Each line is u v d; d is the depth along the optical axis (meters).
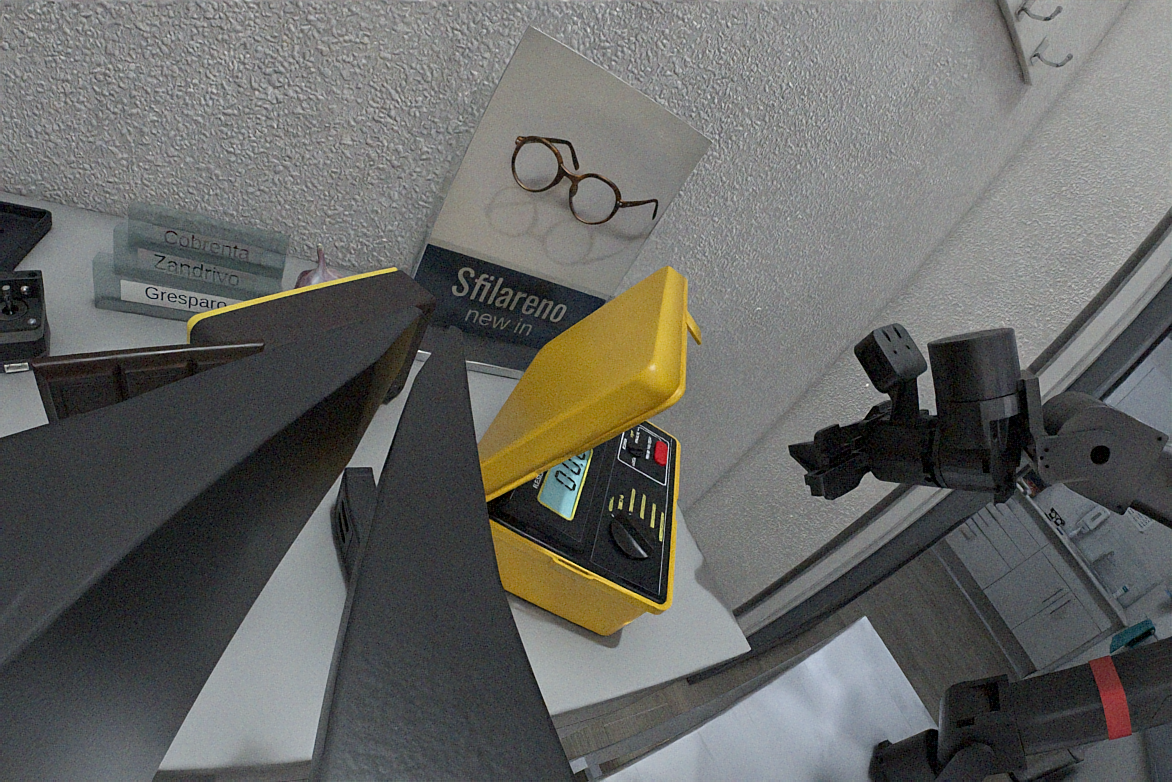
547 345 0.409
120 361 0.105
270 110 0.338
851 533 0.994
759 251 0.687
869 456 0.355
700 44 0.436
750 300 0.759
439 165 0.441
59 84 0.230
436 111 0.401
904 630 2.151
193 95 0.298
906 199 0.713
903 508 0.835
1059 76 0.607
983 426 0.264
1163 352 2.315
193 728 0.154
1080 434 0.226
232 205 0.379
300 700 0.193
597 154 0.407
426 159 0.431
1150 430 0.204
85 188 0.296
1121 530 2.401
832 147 0.589
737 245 0.663
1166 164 0.502
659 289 0.316
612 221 0.465
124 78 0.258
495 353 0.498
